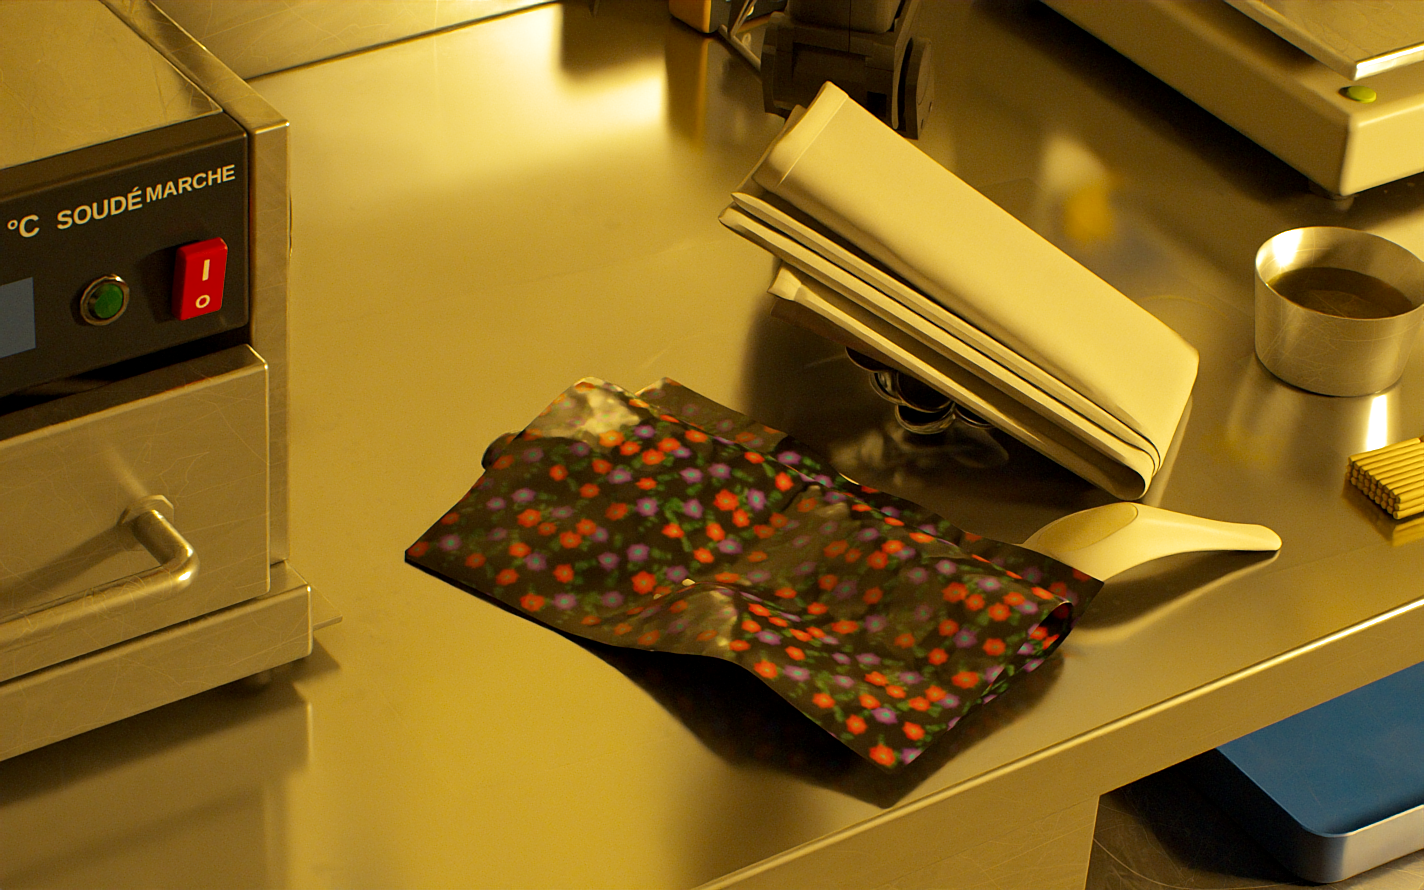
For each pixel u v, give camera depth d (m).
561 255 1.933
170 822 1.546
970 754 1.628
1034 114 2.098
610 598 1.691
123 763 1.574
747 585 1.695
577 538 1.708
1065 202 2.021
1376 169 2.025
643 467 1.739
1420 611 1.752
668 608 1.670
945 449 1.818
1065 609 1.695
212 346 1.570
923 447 1.817
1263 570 1.758
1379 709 2.299
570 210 1.970
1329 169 2.017
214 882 1.518
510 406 1.816
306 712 1.612
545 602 1.685
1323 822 2.205
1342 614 1.735
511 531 1.709
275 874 1.525
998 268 1.822
